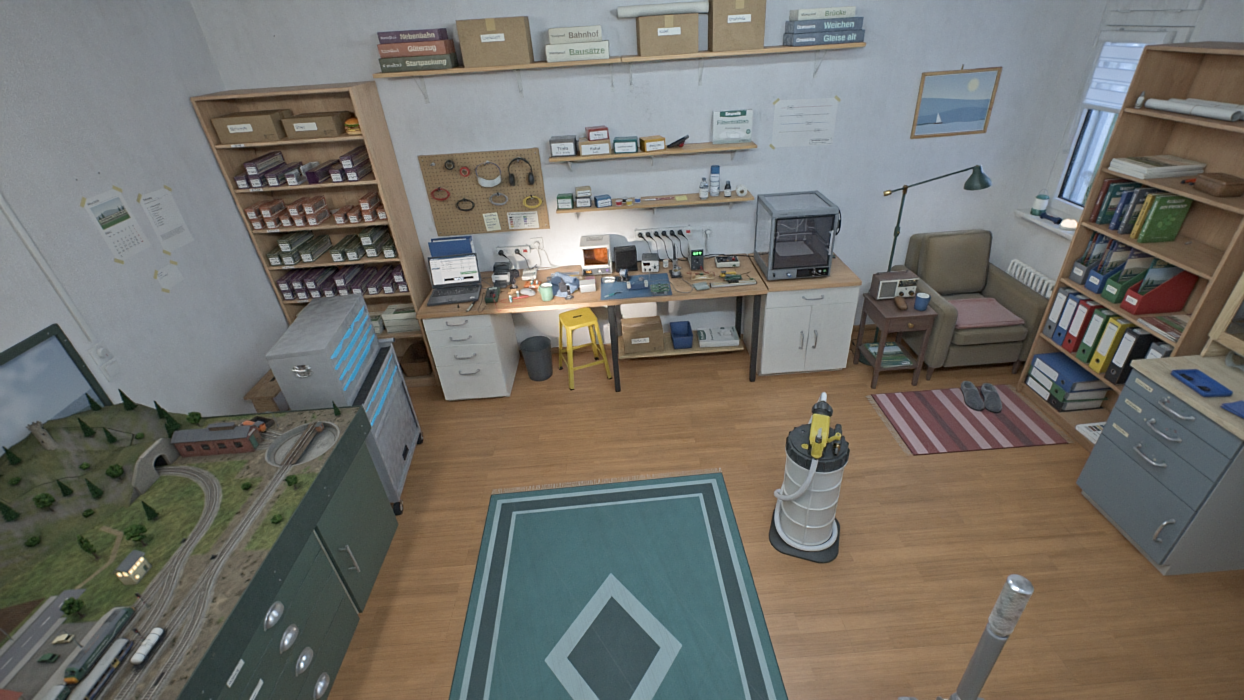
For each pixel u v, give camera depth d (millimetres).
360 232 3509
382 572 2706
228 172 3234
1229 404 2151
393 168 3506
